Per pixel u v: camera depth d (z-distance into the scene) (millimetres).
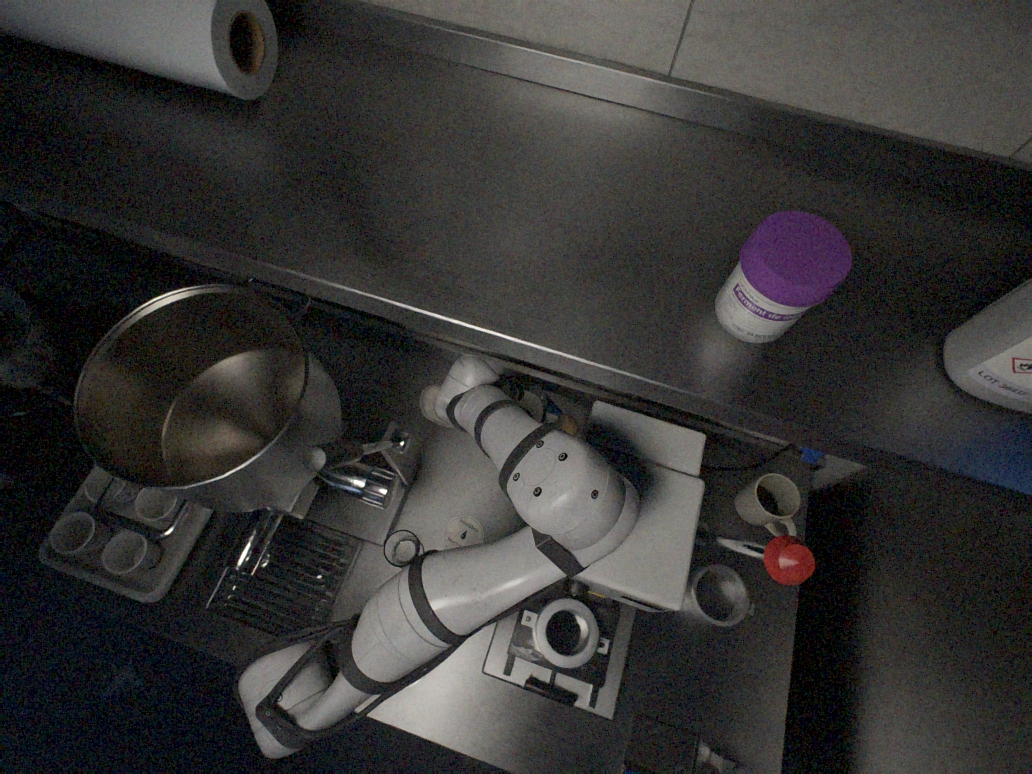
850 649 851
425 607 495
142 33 409
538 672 839
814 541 1055
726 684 875
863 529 913
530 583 497
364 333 1123
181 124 451
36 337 921
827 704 864
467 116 464
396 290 389
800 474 1025
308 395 554
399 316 399
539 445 480
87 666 1642
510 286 393
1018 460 349
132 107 457
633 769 821
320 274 393
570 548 470
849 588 901
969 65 390
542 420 900
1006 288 405
